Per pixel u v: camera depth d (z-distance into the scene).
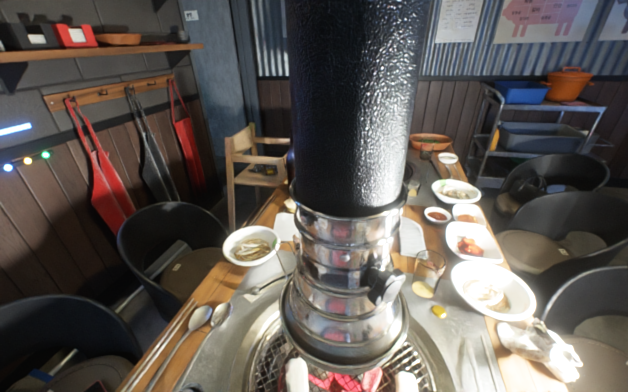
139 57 1.566
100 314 0.846
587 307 0.869
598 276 0.819
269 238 0.838
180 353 0.560
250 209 2.376
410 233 0.859
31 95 1.115
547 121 2.381
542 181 1.438
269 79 2.908
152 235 1.180
